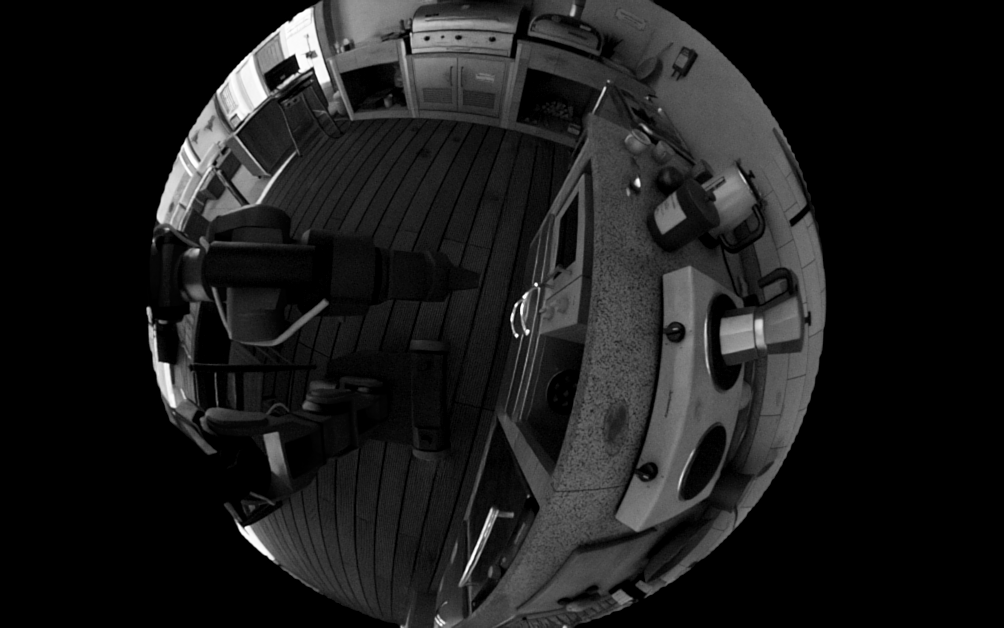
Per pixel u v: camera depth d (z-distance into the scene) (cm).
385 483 89.9
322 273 14.9
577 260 49.9
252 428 16.7
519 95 127.8
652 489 18.0
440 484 93.4
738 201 23.0
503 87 123.4
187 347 28.5
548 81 140.3
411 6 61.8
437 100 142.9
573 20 53.3
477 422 107.5
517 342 89.4
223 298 12.3
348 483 86.2
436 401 89.3
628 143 41.6
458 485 94.2
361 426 58.7
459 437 102.4
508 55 94.6
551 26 64.1
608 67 78.0
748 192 19.2
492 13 61.1
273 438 21.9
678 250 35.8
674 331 25.1
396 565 65.5
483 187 143.2
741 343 17.6
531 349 69.2
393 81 156.0
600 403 27.1
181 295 7.3
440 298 23.1
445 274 22.2
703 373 21.6
